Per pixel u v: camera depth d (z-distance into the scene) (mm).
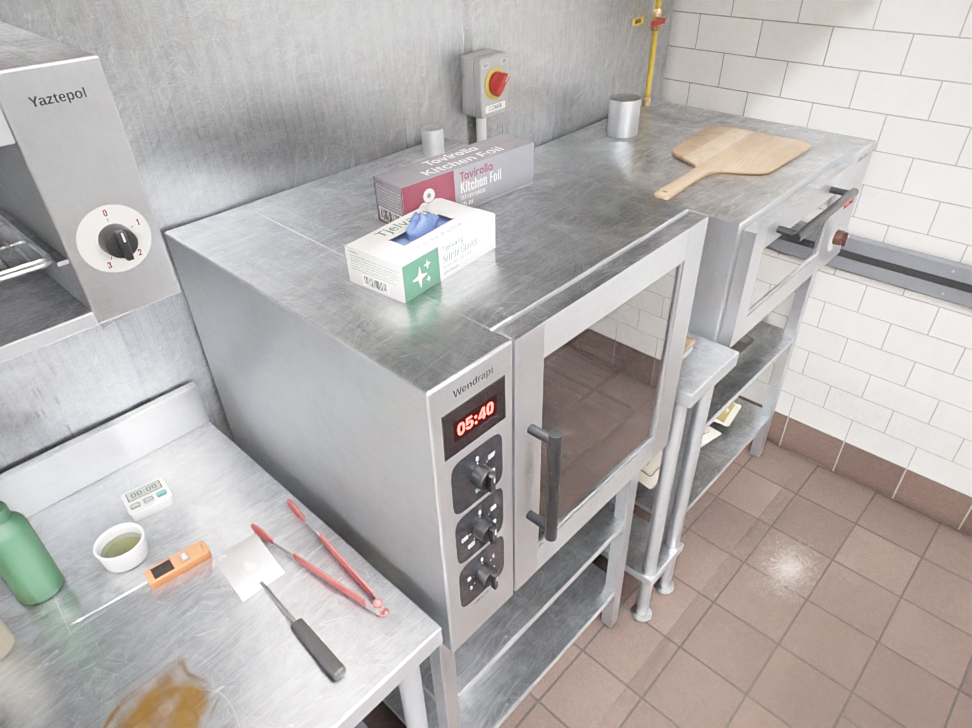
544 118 1901
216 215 1285
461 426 909
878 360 2202
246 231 1224
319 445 1170
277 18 1241
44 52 764
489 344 913
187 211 1257
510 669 1732
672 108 2168
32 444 1222
